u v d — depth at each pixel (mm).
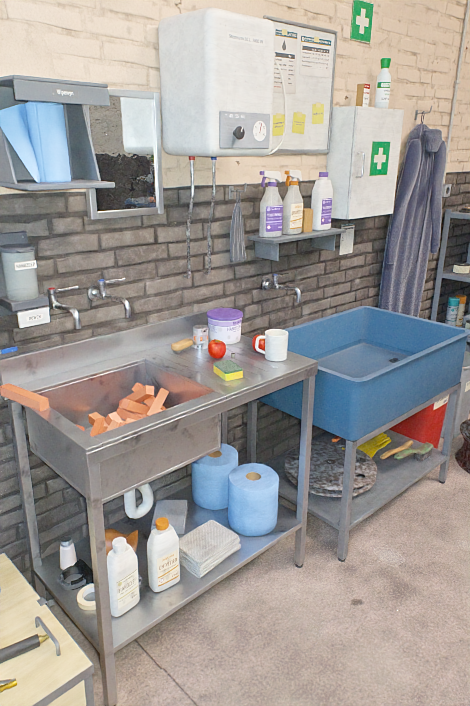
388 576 2204
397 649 1891
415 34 2716
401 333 2804
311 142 2388
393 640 1924
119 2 1683
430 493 2732
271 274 2450
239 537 2073
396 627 1975
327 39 2298
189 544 1937
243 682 1769
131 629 1682
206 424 1698
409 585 2161
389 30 2575
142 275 1981
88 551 1998
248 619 1997
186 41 1681
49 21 1561
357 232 2807
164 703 1703
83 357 1875
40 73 1578
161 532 1770
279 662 1836
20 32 1521
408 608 2056
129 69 1758
